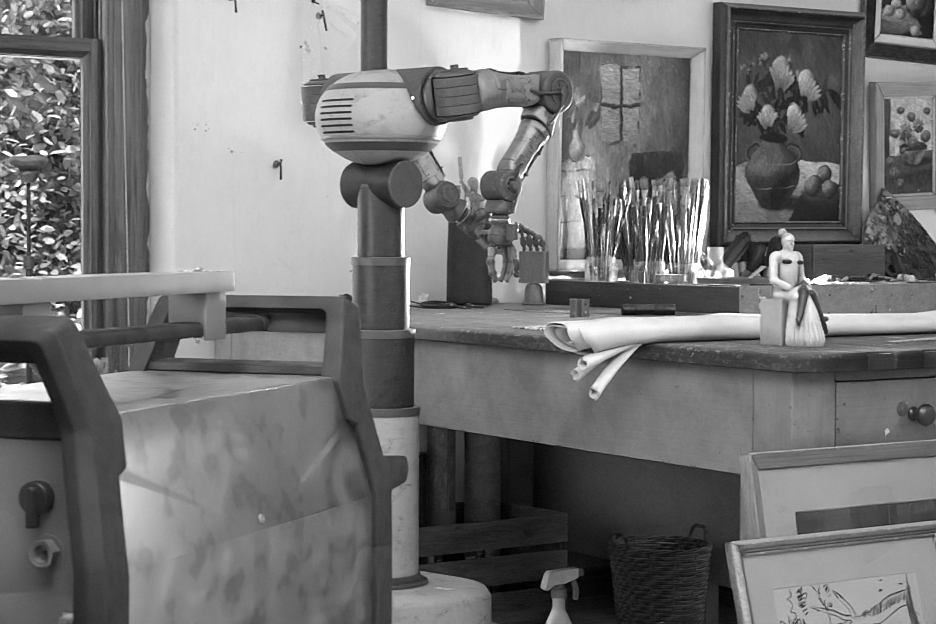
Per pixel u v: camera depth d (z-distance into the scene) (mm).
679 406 3350
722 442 3259
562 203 5439
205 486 1868
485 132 5330
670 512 4837
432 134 3829
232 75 4919
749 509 3040
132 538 1730
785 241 3332
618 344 3337
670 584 4489
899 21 6121
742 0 5799
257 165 4965
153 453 1793
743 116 5773
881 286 4869
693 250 5122
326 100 3820
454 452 4912
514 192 3850
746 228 5786
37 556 1712
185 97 4852
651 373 3411
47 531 1716
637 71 5553
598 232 5144
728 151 5702
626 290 4984
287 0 4995
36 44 4803
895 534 3151
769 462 3068
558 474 5224
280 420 2041
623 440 3480
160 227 4911
